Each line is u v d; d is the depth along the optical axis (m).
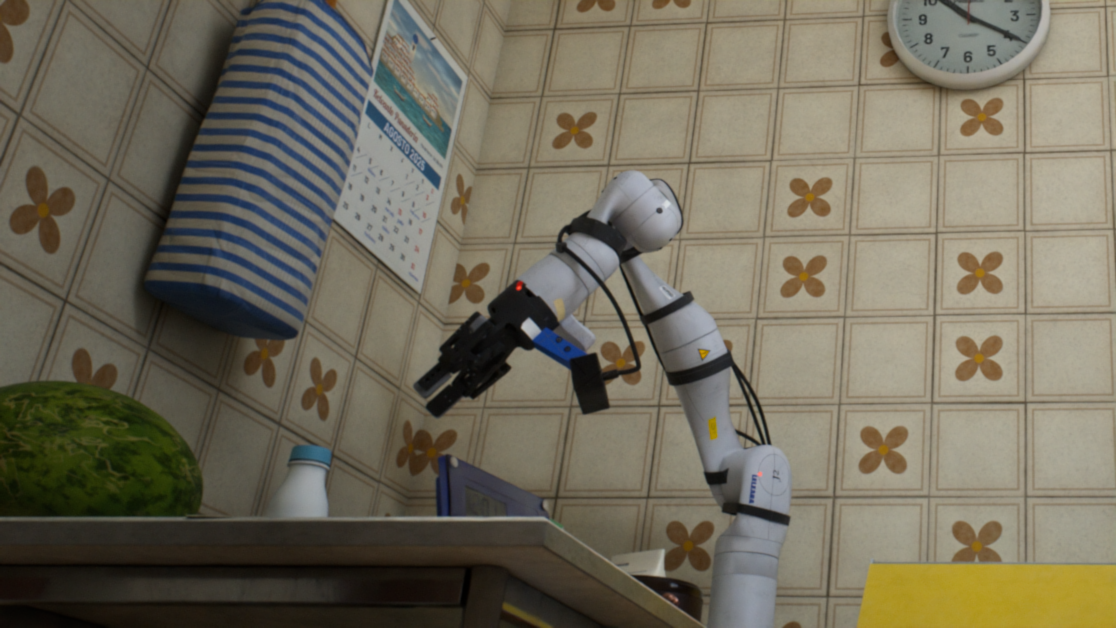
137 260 1.652
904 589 1.768
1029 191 2.413
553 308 1.652
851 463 2.217
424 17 2.384
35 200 1.496
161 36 1.708
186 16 1.756
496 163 2.565
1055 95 2.499
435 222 2.389
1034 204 2.400
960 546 2.135
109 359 1.600
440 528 1.072
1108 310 2.292
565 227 1.715
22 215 1.478
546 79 2.642
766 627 1.935
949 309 2.324
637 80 2.618
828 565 2.144
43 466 1.216
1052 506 2.148
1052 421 2.213
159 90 1.701
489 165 2.564
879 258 2.384
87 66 1.580
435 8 2.425
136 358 1.645
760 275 2.394
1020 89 2.513
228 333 1.799
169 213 1.712
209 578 1.138
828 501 2.192
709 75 2.604
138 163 1.659
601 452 2.274
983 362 2.273
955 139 2.479
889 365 2.289
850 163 2.480
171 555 1.116
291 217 1.761
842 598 2.118
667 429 2.280
